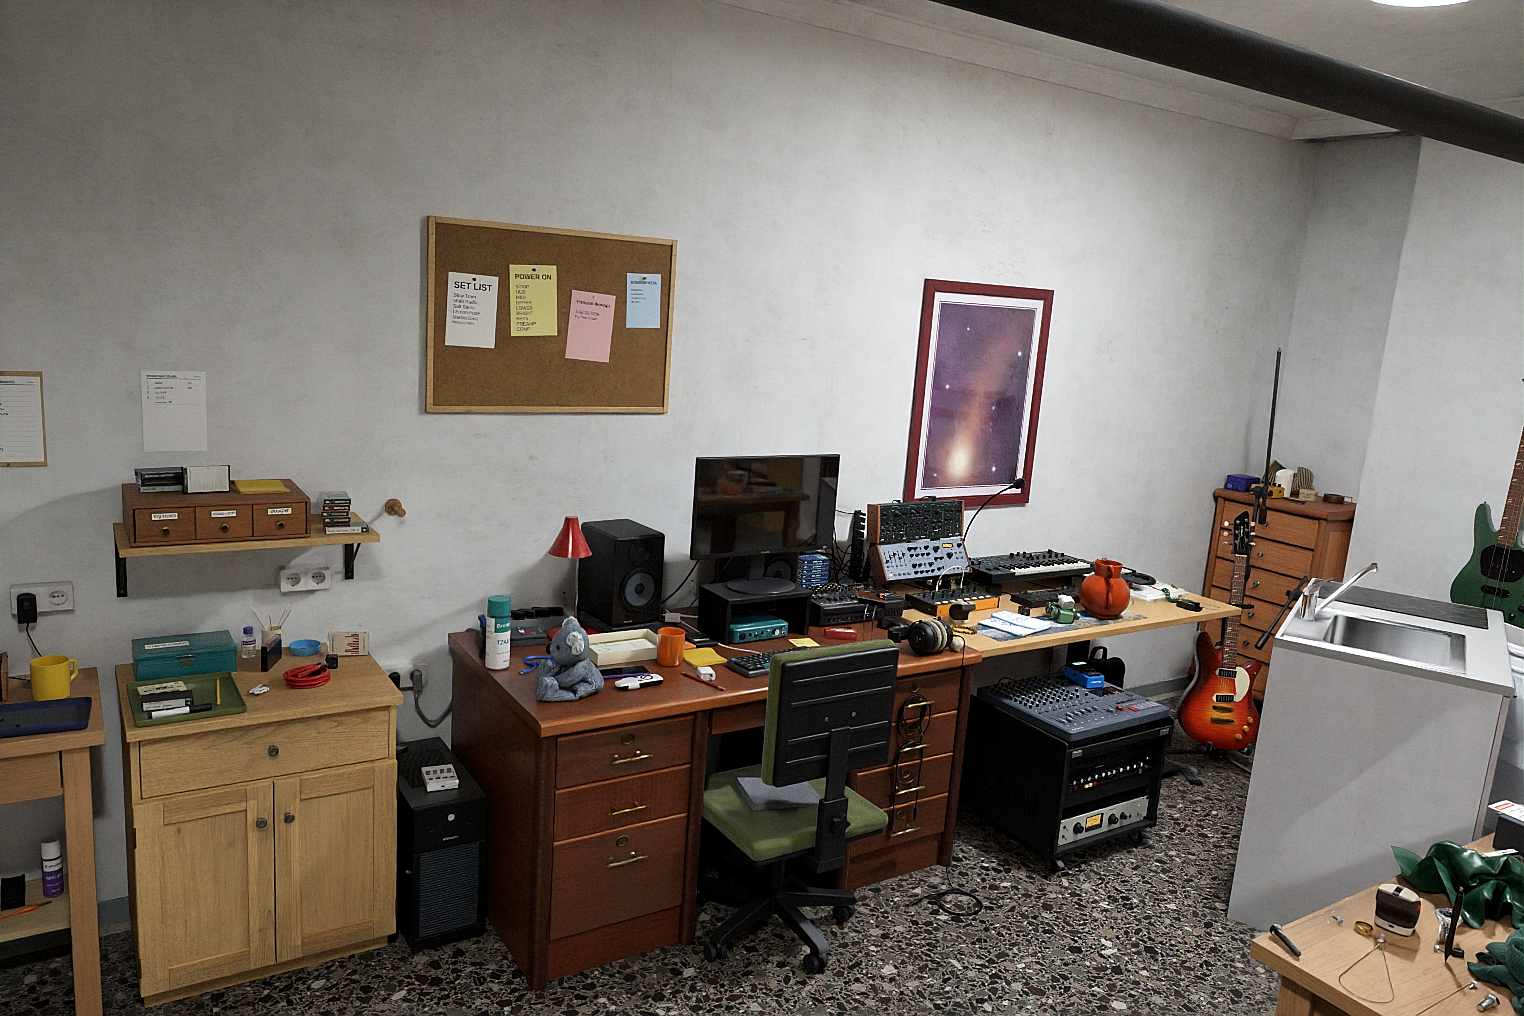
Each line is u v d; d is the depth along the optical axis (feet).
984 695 12.458
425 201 10.032
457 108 10.021
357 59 9.486
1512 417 14.403
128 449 9.132
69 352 8.771
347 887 9.298
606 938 9.667
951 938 10.500
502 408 10.771
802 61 11.883
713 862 11.579
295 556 10.035
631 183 11.090
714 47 11.287
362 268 9.851
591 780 9.207
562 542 9.994
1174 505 17.064
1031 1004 9.585
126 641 9.414
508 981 9.383
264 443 9.698
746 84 11.571
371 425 10.170
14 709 8.259
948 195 13.363
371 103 9.617
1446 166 14.945
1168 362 16.287
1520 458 14.046
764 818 9.749
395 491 10.414
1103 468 15.964
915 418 13.700
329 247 9.666
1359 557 16.182
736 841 9.474
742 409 12.361
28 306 8.563
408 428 10.362
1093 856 12.299
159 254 8.973
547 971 9.339
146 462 9.224
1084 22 1.398
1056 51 13.337
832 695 9.275
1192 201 15.852
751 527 11.218
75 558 9.082
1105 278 15.179
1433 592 15.330
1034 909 11.117
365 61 9.523
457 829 9.605
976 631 12.036
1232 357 17.113
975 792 12.643
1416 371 15.391
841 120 12.307
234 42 8.961
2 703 8.411
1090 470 15.816
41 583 8.965
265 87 9.147
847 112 12.329
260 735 8.681
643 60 10.898
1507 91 13.720
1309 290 17.515
